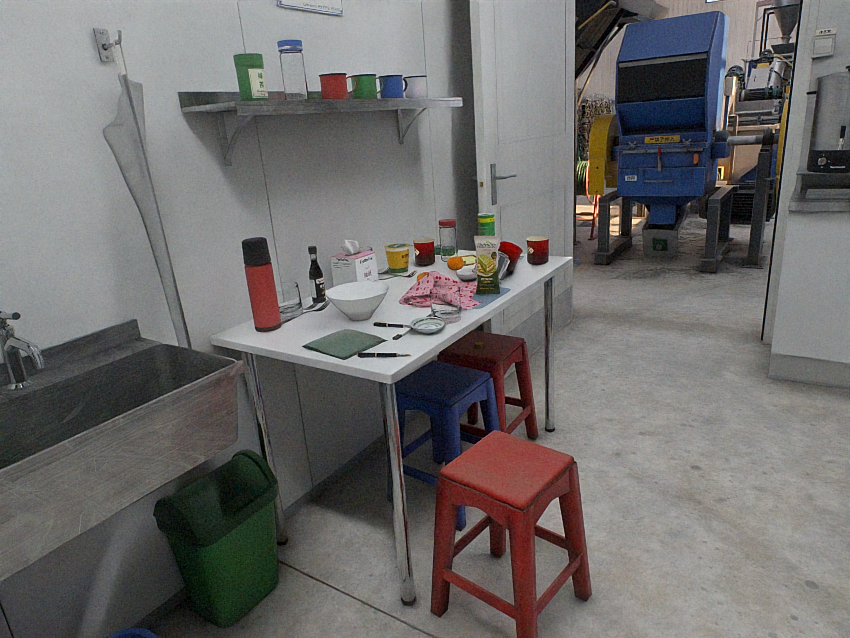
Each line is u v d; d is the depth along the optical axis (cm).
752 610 153.4
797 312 258.9
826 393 260.5
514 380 296.6
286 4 177.0
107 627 152.5
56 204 130.5
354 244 202.1
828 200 241.2
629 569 170.1
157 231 146.0
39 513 97.6
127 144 140.1
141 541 157.9
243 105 142.4
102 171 138.0
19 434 119.0
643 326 355.6
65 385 126.1
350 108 174.3
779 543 175.6
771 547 174.3
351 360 142.7
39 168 126.8
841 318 250.5
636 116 457.8
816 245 247.4
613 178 539.1
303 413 205.0
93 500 105.5
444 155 262.0
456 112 266.3
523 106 278.6
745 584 161.8
